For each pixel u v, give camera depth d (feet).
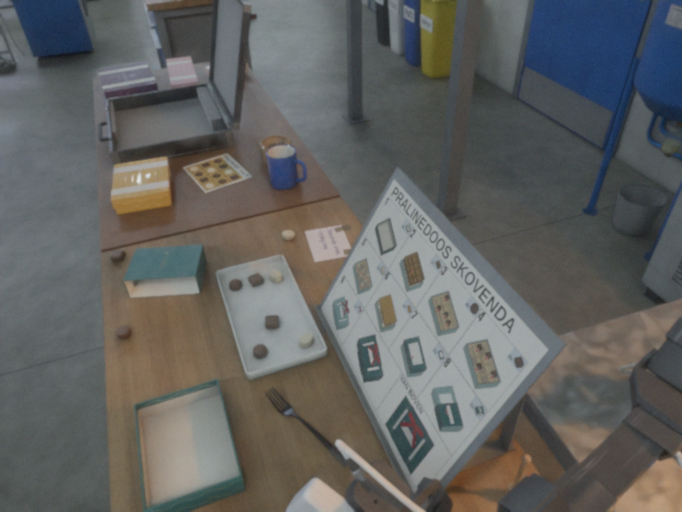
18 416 6.394
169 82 6.731
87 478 5.755
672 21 6.699
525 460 2.251
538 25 11.917
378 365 2.855
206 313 3.492
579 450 2.670
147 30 18.737
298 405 2.917
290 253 3.961
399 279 2.835
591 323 7.324
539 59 12.157
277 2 21.276
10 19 20.347
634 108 10.121
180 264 3.640
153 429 2.816
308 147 11.570
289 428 2.807
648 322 3.333
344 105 13.259
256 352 3.145
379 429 2.735
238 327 3.373
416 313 2.678
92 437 6.145
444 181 8.984
